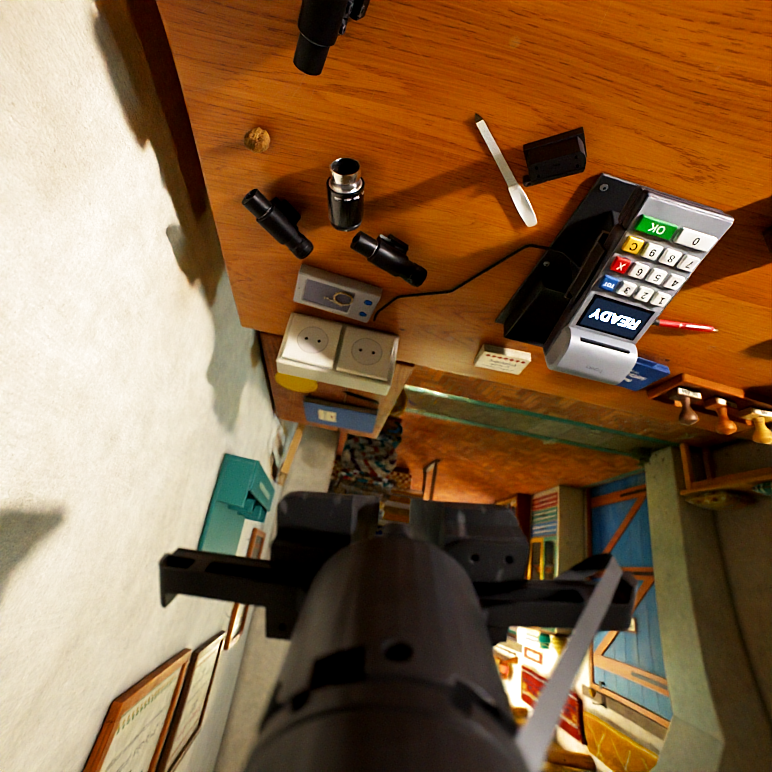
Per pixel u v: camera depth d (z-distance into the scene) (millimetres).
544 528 4896
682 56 277
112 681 606
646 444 3283
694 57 277
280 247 545
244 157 419
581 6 262
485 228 460
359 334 676
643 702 3269
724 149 327
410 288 583
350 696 63
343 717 59
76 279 365
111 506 514
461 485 5589
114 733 612
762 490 2422
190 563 141
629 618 127
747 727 2418
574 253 463
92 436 445
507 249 483
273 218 442
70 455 410
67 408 392
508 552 133
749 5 255
